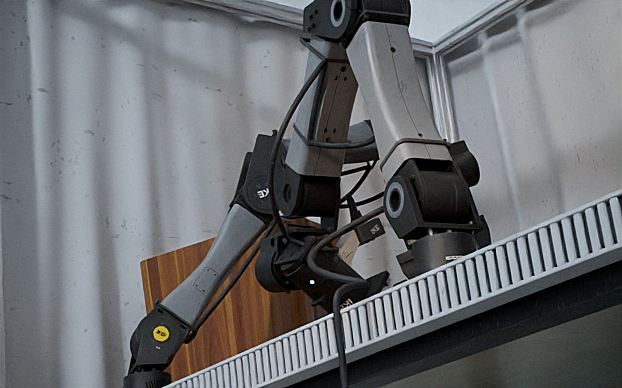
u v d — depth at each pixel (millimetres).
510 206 2697
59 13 2347
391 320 1180
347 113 1551
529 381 1612
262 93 2581
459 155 1980
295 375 1295
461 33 2788
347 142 1562
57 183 2218
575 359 1508
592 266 1019
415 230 1280
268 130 2554
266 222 1842
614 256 998
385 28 1426
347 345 1226
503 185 2719
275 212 1513
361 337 1215
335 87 1526
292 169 1572
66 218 2210
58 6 2350
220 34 2551
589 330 1365
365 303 1211
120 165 2320
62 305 2152
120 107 2359
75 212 2221
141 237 2278
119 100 2364
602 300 1055
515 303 1111
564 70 2607
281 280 1608
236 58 2565
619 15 2505
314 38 1527
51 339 2112
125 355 2197
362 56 1417
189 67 2479
